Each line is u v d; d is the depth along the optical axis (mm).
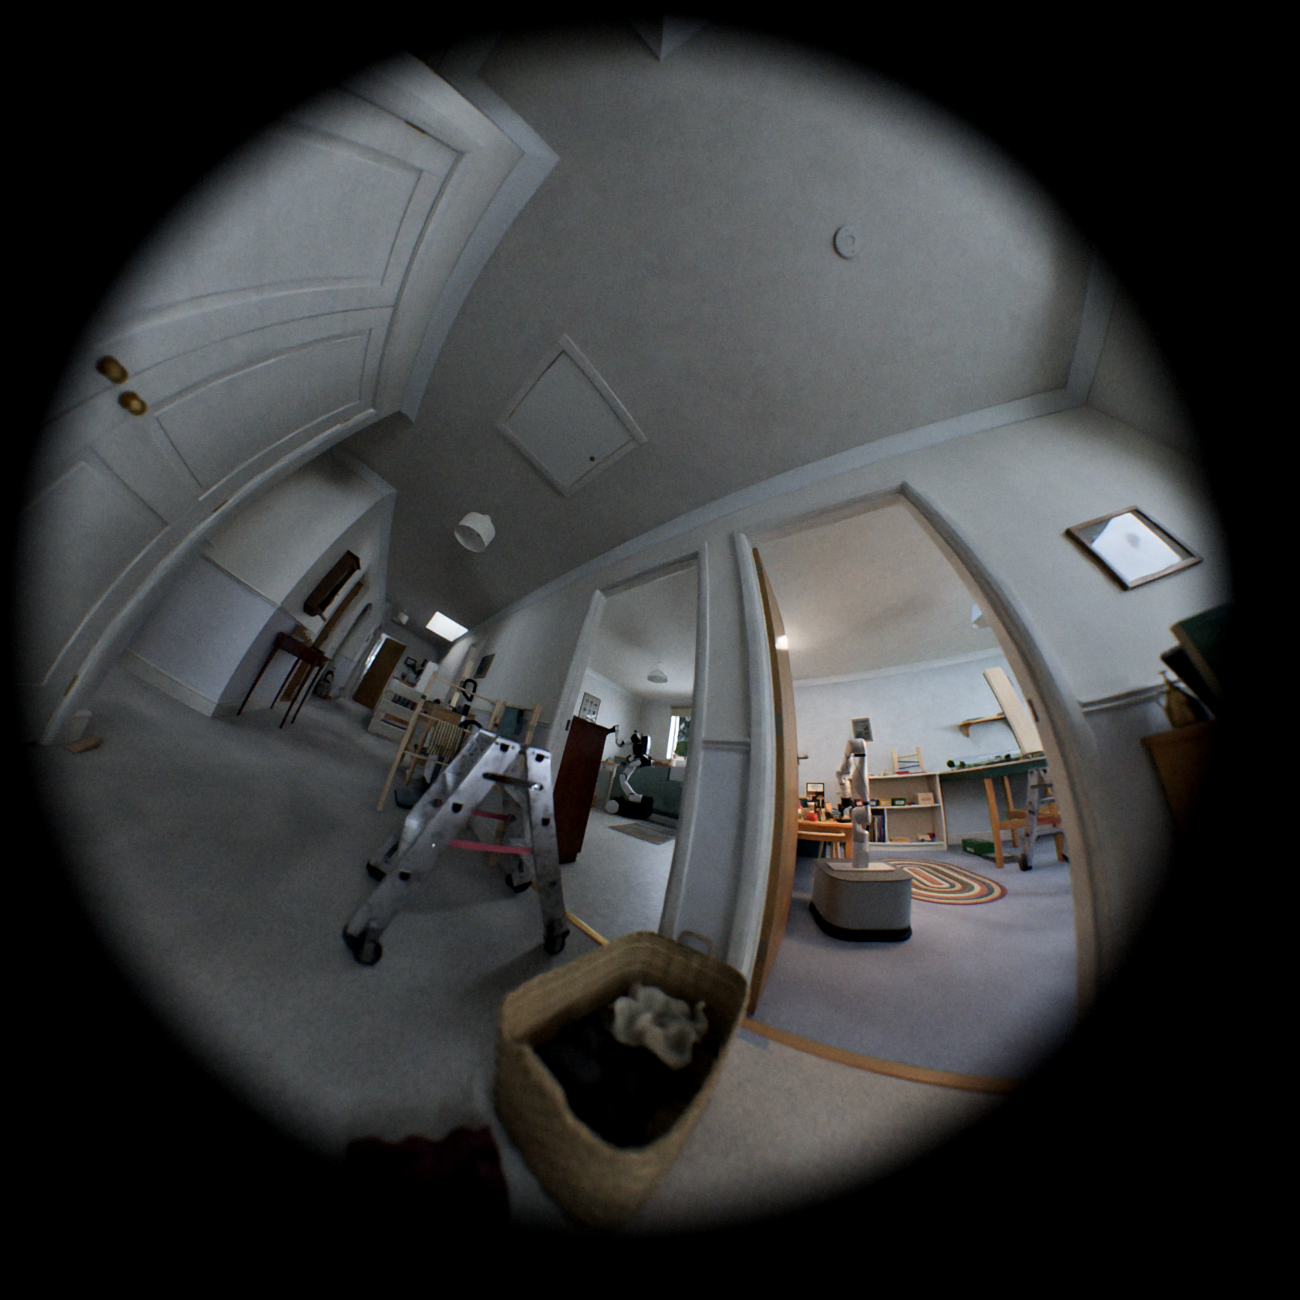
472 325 715
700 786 738
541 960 448
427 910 489
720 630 1033
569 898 869
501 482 1584
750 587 1022
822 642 2409
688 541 1525
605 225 372
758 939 383
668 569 1567
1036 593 251
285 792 584
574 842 1351
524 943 506
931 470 614
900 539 1172
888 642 2085
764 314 562
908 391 553
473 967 343
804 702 3180
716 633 1039
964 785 1283
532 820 685
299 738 1158
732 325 637
